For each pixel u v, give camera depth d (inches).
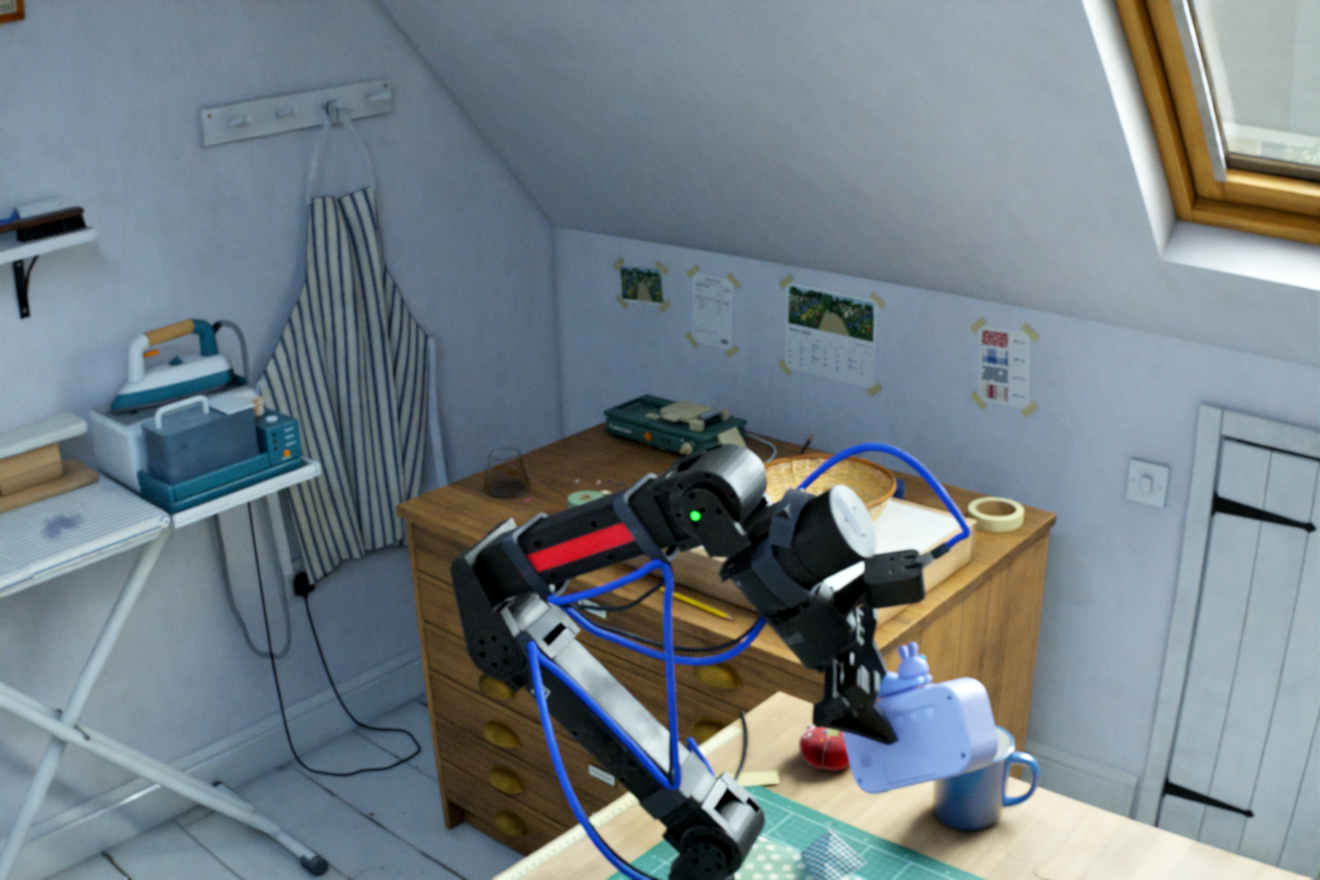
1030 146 85.13
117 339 100.53
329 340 115.06
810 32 87.08
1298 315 83.61
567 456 110.14
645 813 55.53
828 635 41.93
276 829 107.51
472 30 109.03
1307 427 88.56
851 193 101.77
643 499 42.18
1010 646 96.21
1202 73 76.41
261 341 111.43
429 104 119.78
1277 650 93.88
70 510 89.21
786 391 120.90
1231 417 92.24
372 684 127.85
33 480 91.75
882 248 106.32
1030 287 99.59
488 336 131.56
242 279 108.64
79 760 104.00
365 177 116.17
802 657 42.51
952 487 101.70
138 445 92.64
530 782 100.94
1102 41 73.84
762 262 118.70
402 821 112.67
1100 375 99.55
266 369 110.44
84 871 103.18
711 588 85.79
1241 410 92.15
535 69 109.64
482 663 46.10
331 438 116.11
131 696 107.34
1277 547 92.05
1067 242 92.03
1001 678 96.29
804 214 108.11
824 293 115.07
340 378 116.71
